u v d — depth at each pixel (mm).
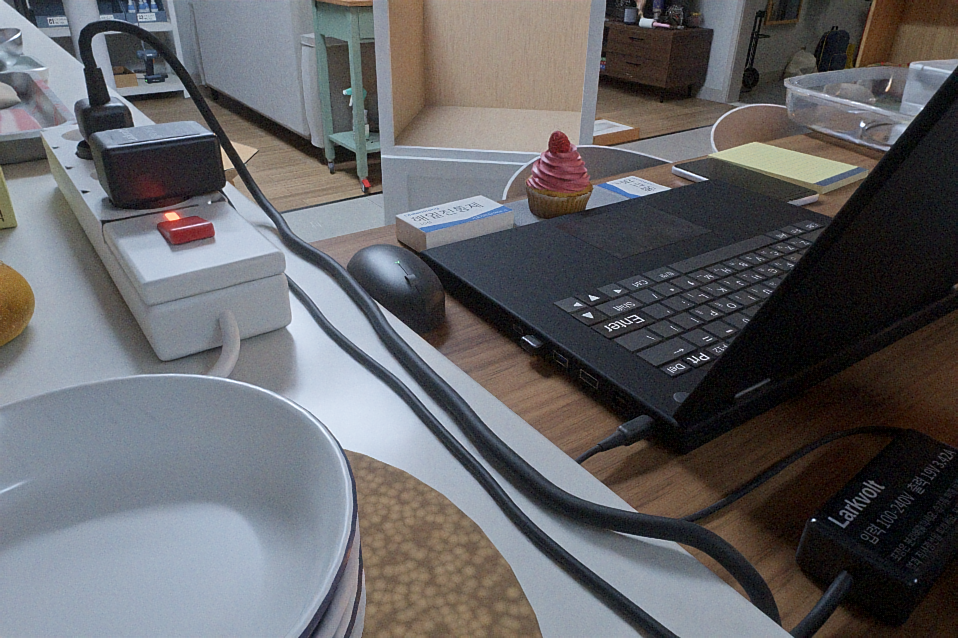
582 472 225
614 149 1288
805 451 370
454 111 2469
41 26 3947
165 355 270
